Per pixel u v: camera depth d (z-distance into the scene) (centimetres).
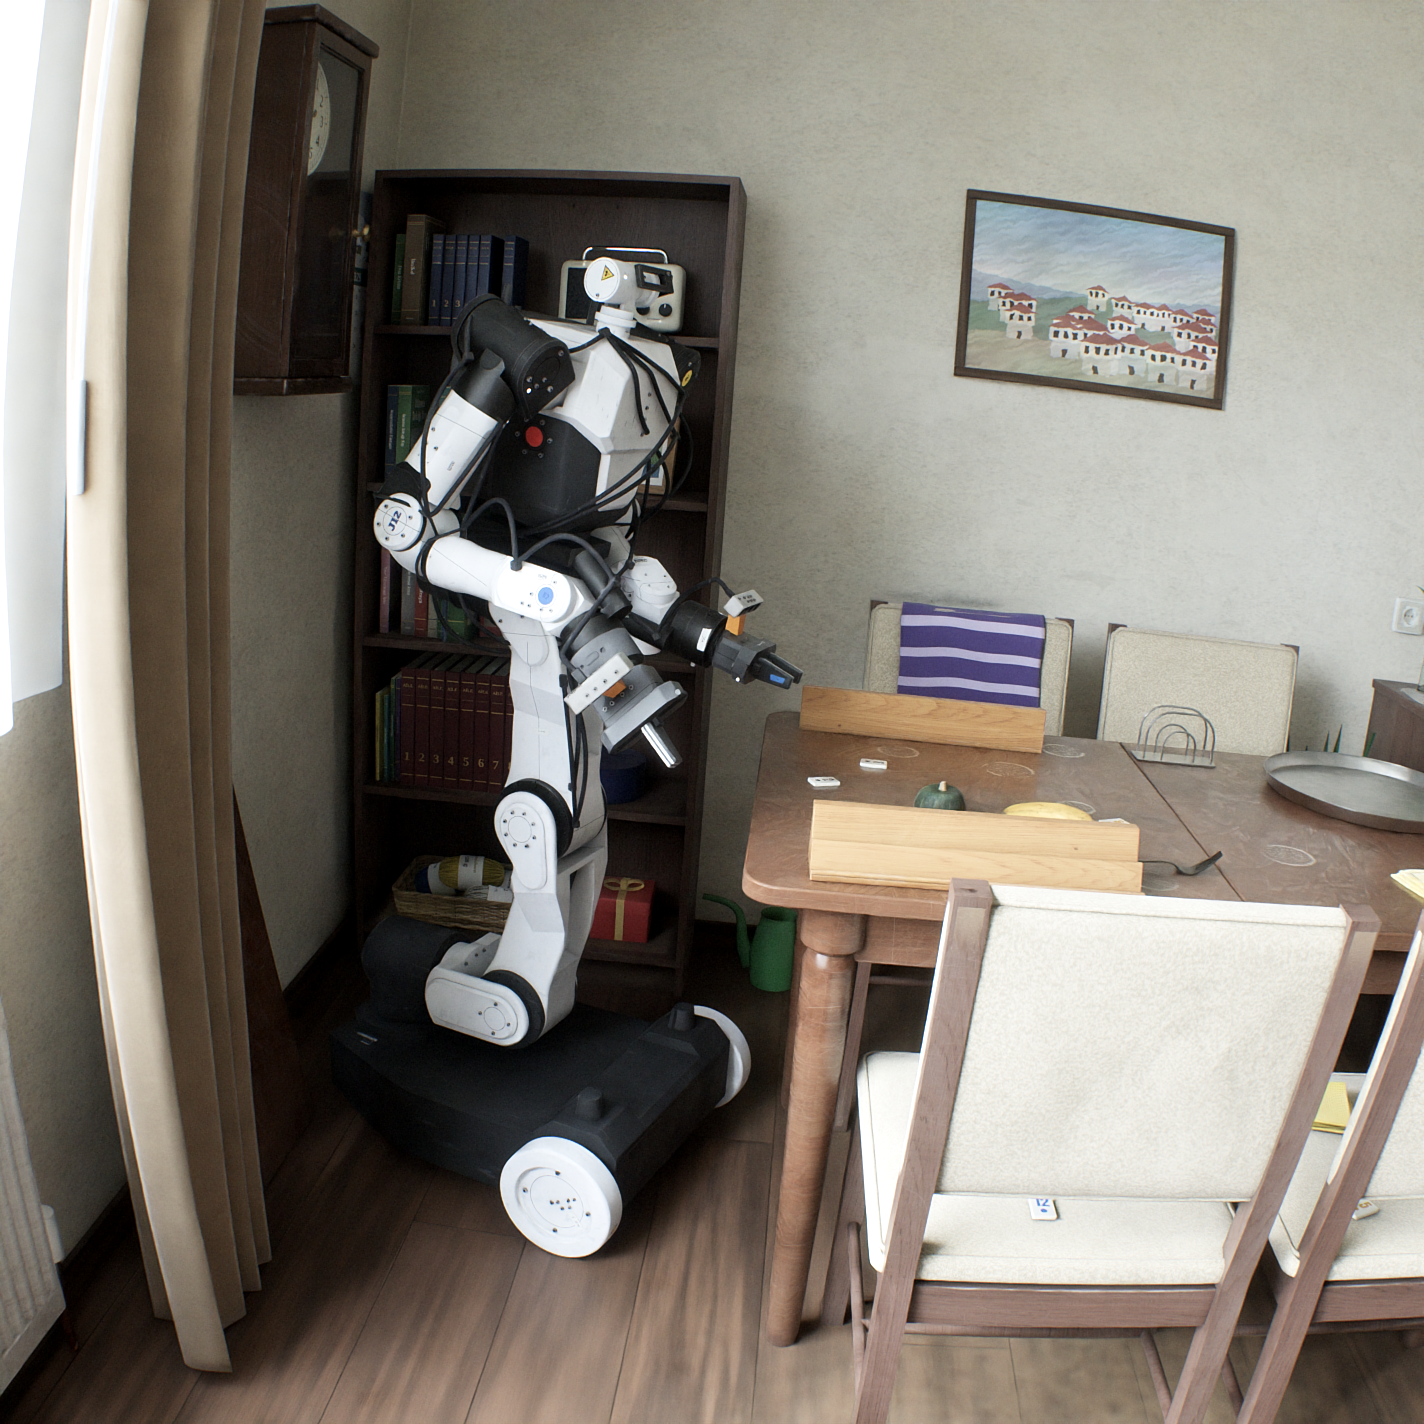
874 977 257.6
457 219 275.4
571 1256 195.3
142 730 140.4
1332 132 251.4
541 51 265.7
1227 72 251.0
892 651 262.0
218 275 142.3
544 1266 193.9
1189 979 113.9
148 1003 141.3
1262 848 177.3
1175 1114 119.9
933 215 267.8
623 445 188.4
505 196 273.2
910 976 306.3
